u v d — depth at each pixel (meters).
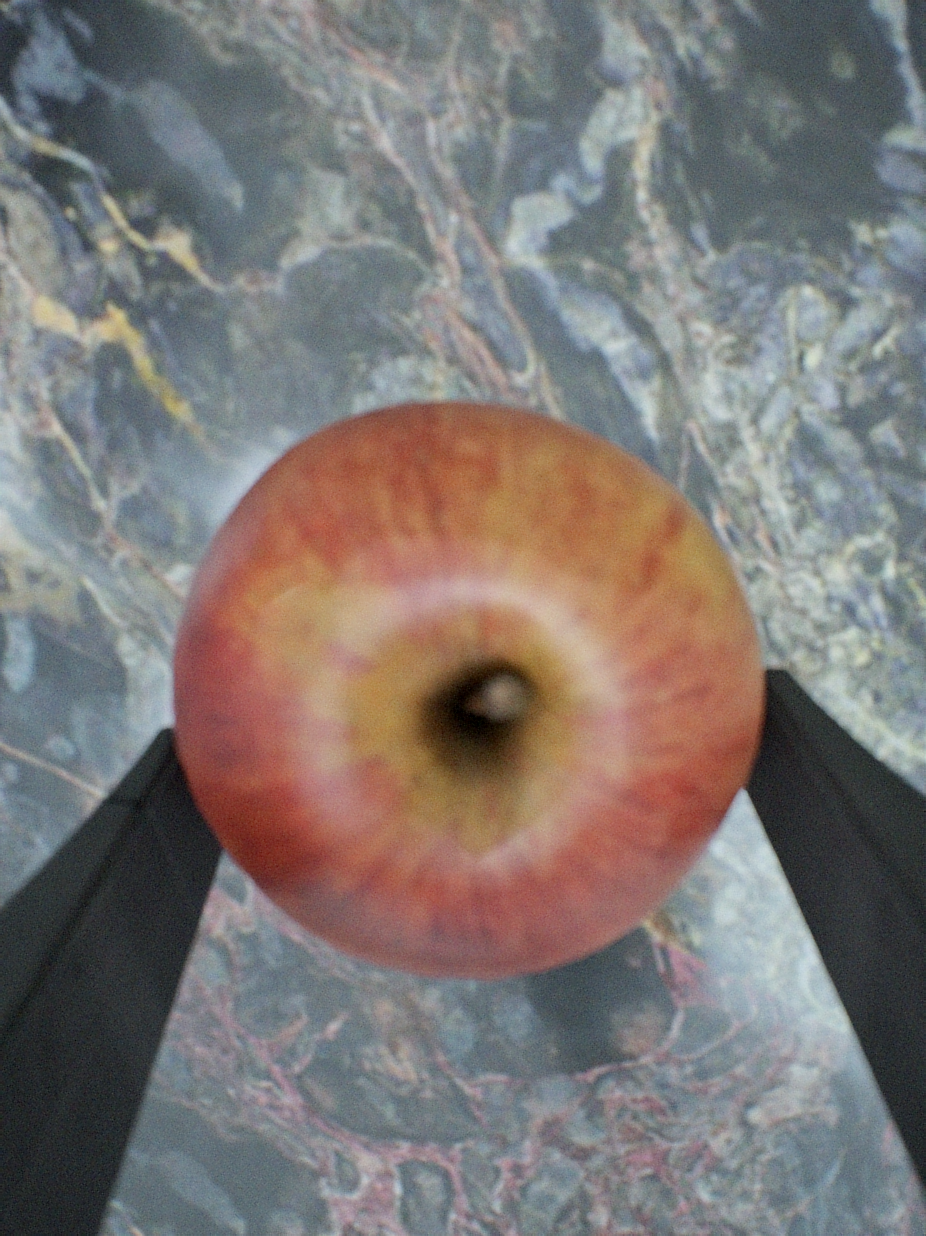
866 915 0.068
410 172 0.123
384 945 0.075
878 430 0.128
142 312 0.126
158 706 0.136
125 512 0.131
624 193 0.123
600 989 0.144
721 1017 0.144
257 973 0.143
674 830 0.071
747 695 0.075
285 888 0.074
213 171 0.123
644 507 0.072
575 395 0.128
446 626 0.068
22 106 0.121
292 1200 0.151
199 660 0.074
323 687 0.068
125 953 0.076
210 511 0.131
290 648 0.068
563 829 0.070
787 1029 0.145
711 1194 0.150
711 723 0.070
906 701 0.135
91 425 0.129
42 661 0.135
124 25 0.120
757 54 0.120
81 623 0.134
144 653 0.134
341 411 0.128
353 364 0.127
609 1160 0.149
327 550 0.068
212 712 0.072
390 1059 0.146
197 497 0.130
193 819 0.095
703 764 0.070
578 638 0.067
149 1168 0.150
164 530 0.131
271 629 0.069
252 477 0.130
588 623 0.067
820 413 0.128
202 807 0.080
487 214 0.124
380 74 0.120
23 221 0.124
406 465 0.071
